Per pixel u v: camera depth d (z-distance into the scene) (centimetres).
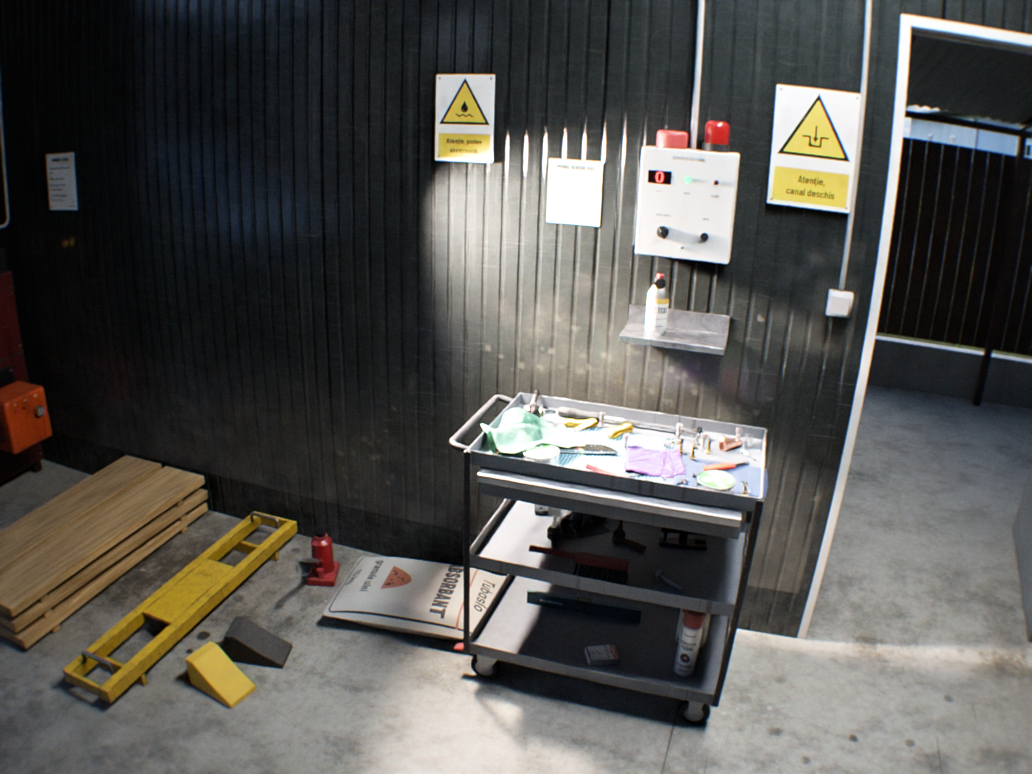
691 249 220.6
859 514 349.8
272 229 276.2
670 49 211.6
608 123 225.3
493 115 234.2
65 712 207.9
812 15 194.6
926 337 506.3
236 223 280.6
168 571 289.5
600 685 241.6
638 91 219.0
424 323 268.7
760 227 221.1
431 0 228.5
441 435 282.1
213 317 299.2
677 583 217.3
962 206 467.7
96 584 264.7
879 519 344.9
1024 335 479.4
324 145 257.9
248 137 266.5
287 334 289.6
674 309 238.5
